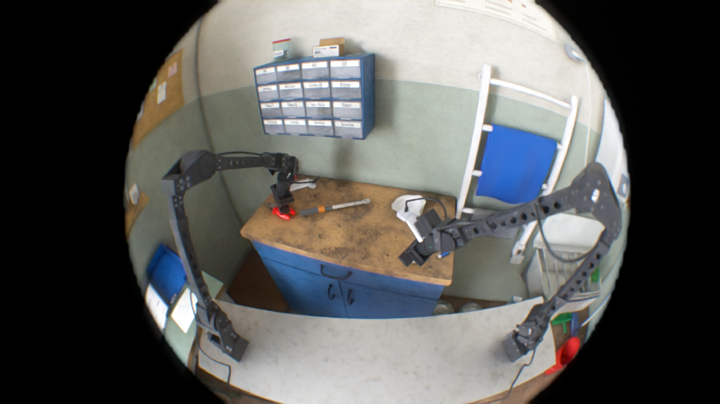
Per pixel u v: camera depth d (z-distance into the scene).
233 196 1.556
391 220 0.975
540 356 0.473
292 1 0.672
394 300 0.977
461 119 0.867
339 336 0.607
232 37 0.803
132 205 0.574
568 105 0.609
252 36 0.799
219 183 1.439
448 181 1.057
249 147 1.227
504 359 0.506
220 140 1.249
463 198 0.997
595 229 0.923
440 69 0.767
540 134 0.793
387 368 0.531
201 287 0.422
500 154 0.822
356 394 0.465
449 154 0.975
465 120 0.865
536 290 0.953
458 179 1.036
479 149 0.922
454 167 1.006
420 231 0.673
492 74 0.719
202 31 0.754
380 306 1.047
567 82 0.603
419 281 0.842
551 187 0.834
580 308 0.846
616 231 0.205
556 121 0.730
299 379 0.487
